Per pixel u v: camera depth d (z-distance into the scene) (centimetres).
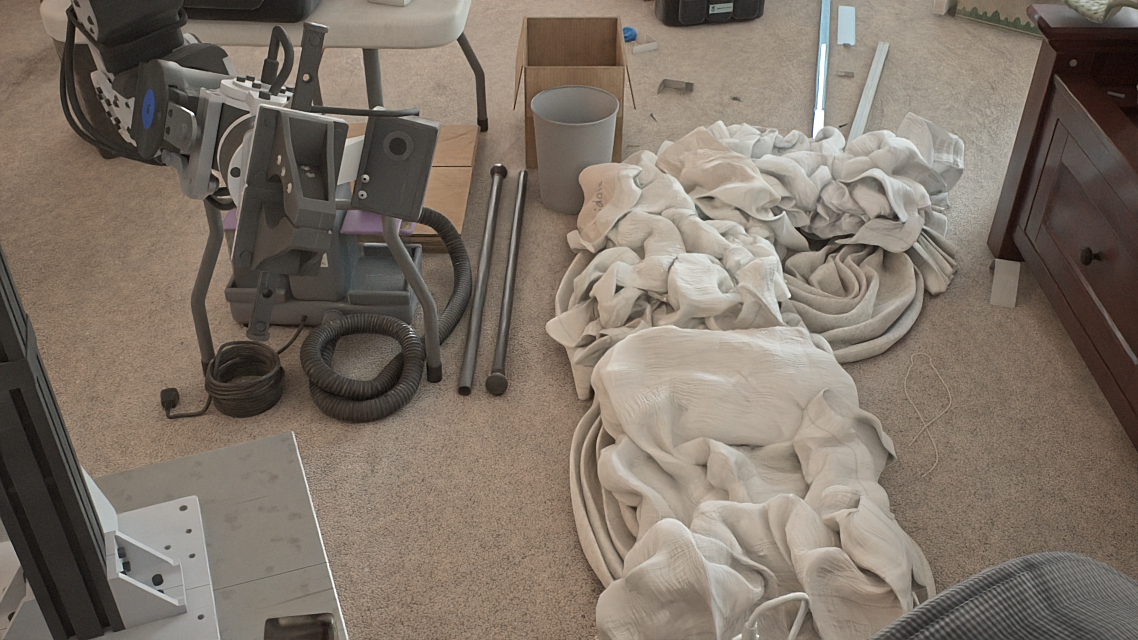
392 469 188.8
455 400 203.1
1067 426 198.4
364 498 183.4
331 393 198.1
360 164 73.3
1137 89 212.7
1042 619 40.7
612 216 224.0
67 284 231.8
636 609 147.2
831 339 212.8
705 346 180.5
